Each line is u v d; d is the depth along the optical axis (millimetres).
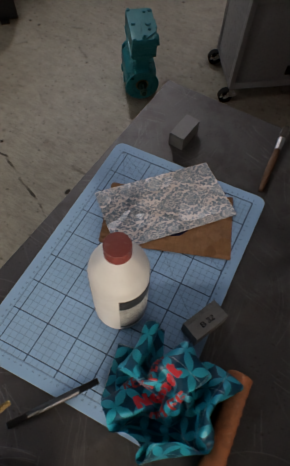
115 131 1977
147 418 524
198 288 624
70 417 535
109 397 508
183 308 607
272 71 1964
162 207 695
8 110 2029
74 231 670
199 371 499
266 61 1911
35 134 1955
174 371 488
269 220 693
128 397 513
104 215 684
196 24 2401
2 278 630
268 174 727
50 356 569
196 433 496
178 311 605
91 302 609
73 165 1866
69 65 2205
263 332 596
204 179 728
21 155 1889
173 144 769
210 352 579
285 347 586
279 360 576
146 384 491
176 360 497
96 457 514
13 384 554
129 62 1970
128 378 539
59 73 2172
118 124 2000
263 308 614
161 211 691
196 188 717
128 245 432
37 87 2116
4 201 1758
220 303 612
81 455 514
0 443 520
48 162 1872
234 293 625
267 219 694
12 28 2345
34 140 1936
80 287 621
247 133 792
